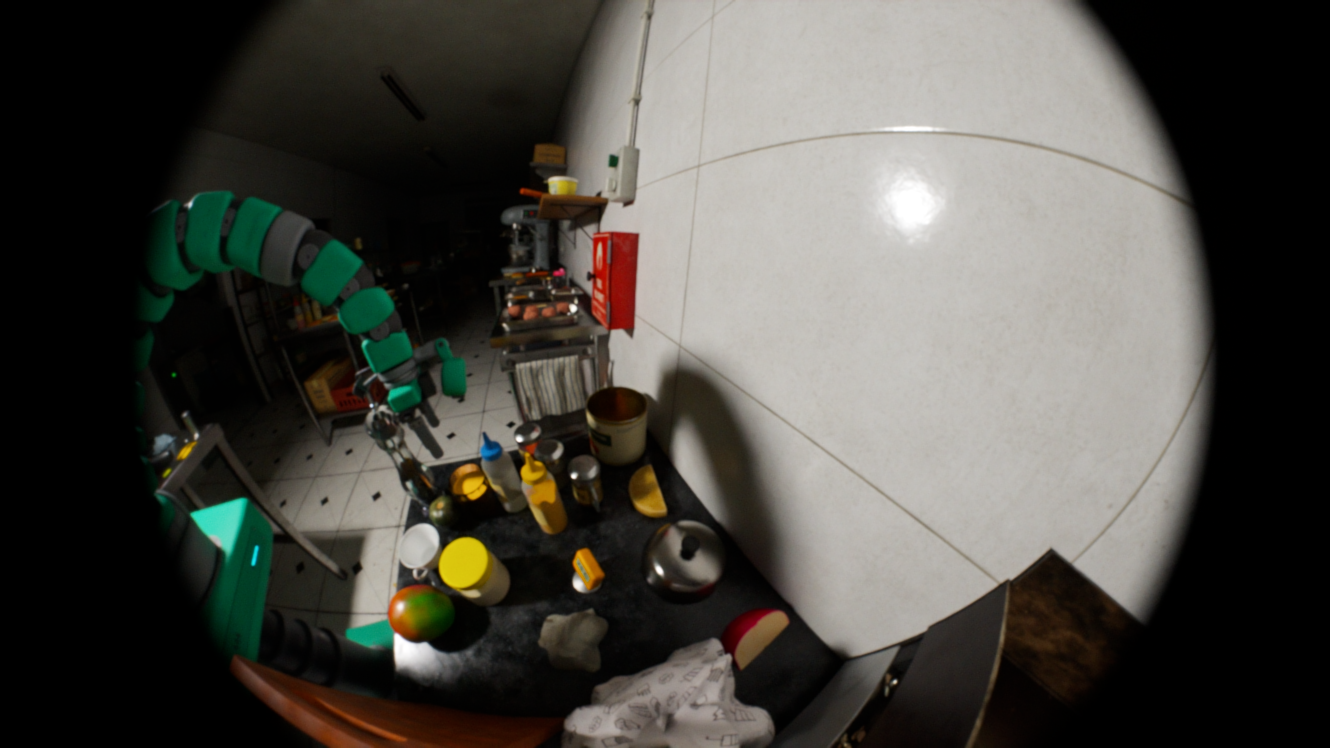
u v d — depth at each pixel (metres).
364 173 1.955
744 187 0.308
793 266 0.273
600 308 0.729
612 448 0.585
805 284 0.264
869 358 0.211
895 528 0.181
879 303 0.194
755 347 0.348
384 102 0.837
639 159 0.562
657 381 0.649
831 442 0.257
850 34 0.106
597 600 0.315
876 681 0.098
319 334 0.627
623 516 0.484
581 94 1.135
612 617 0.291
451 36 0.570
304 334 0.551
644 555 0.386
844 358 0.236
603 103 0.770
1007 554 0.069
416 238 4.893
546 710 0.129
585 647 0.227
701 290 0.436
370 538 0.528
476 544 0.277
